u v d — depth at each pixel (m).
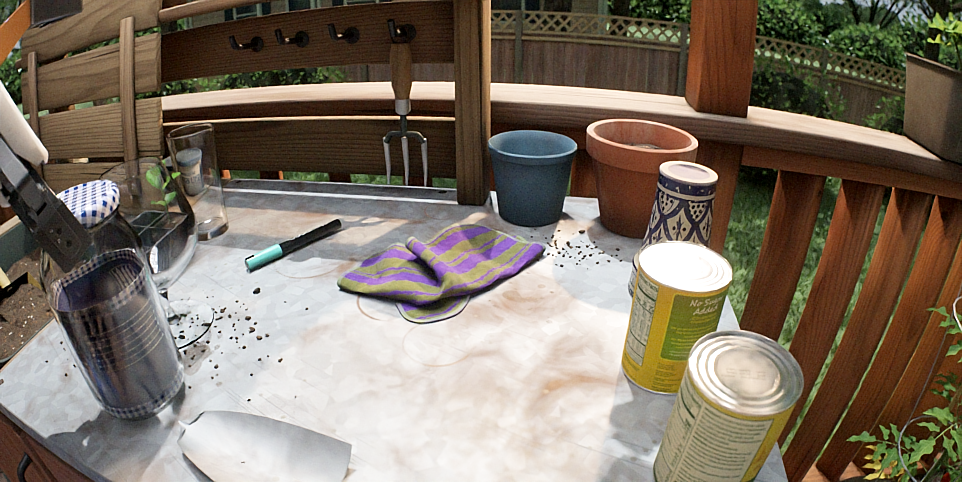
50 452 0.322
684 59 6.331
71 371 0.368
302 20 0.674
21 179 0.181
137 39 0.585
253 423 0.333
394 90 0.659
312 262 0.575
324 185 0.791
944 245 0.714
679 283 0.346
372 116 0.738
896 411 0.937
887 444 0.956
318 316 0.482
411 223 0.666
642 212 0.600
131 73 0.594
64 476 0.337
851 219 0.758
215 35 0.703
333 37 0.616
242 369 0.405
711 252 0.386
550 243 0.616
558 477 0.317
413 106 0.761
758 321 0.887
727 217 0.775
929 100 0.620
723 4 0.629
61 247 0.234
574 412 0.372
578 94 0.782
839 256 0.796
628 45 6.403
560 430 0.356
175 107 0.837
